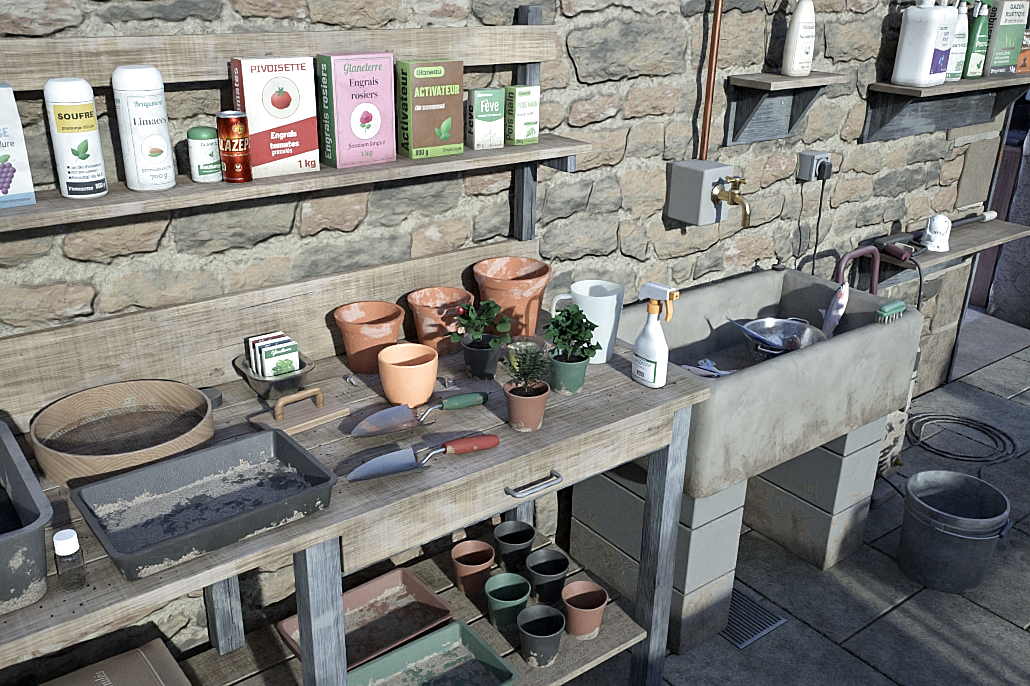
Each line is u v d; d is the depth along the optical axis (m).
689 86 2.566
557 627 2.129
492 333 2.215
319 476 1.535
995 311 4.926
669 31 2.447
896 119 3.210
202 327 1.871
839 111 3.038
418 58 1.930
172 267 1.847
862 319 2.750
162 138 1.580
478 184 2.224
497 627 2.208
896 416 3.136
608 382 1.994
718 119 2.688
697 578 2.410
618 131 2.456
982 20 3.149
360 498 1.550
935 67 2.968
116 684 1.780
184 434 1.605
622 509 2.531
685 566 2.375
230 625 2.102
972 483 2.864
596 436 1.803
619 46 2.345
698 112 2.625
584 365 1.905
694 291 2.734
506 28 2.038
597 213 2.510
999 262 4.857
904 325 2.566
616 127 2.452
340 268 2.075
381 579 2.295
